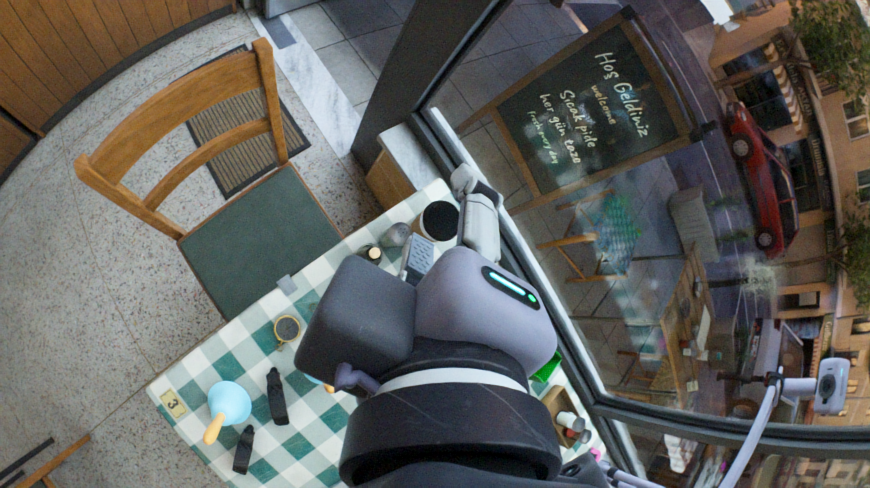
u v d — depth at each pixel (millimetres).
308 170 1241
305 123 1262
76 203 773
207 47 1101
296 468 416
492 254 98
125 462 675
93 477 548
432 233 472
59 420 539
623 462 1004
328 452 444
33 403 465
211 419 378
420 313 70
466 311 60
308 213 781
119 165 341
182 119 413
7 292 491
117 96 887
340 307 59
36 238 636
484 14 472
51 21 325
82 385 666
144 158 948
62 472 440
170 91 343
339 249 513
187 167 524
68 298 707
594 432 686
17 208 569
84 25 492
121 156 335
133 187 917
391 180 1114
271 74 466
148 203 472
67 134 747
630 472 1018
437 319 63
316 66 1313
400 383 56
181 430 350
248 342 430
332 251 509
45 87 501
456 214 488
